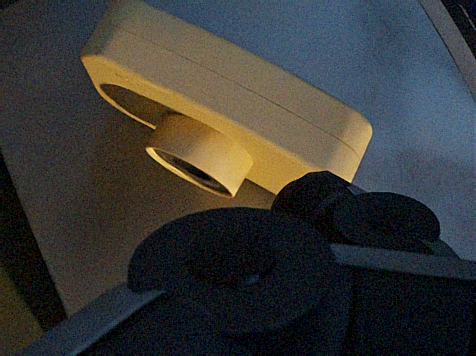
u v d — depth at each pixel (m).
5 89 0.248
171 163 0.207
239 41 0.235
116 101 0.216
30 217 0.242
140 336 0.050
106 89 0.206
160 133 0.188
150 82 0.170
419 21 0.224
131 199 0.236
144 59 0.171
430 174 0.219
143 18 0.172
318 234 0.061
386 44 0.226
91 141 0.241
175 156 0.190
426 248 0.098
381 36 0.226
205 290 0.056
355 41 0.228
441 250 0.098
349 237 0.107
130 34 0.172
